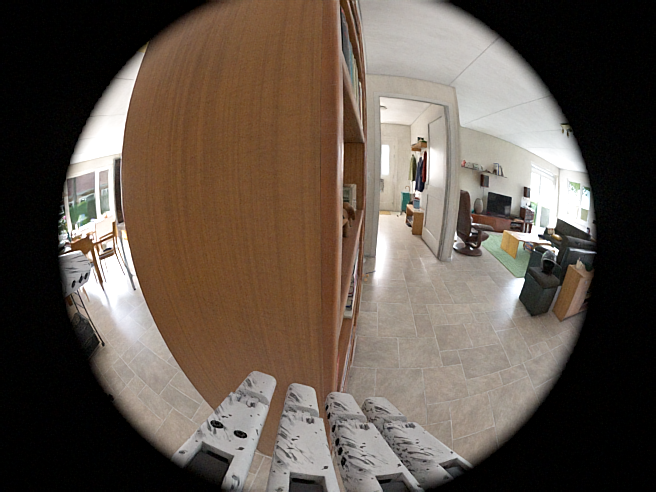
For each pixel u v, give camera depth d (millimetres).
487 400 741
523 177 4000
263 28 108
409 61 1663
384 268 2736
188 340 261
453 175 2501
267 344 216
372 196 2843
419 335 1538
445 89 2091
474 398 811
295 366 221
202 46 117
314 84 127
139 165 179
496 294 1918
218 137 152
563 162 2470
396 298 2081
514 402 584
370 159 2688
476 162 4344
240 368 250
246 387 66
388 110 4109
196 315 230
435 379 1083
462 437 551
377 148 2611
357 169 910
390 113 4349
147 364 957
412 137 5252
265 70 127
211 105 143
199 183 169
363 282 2411
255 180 159
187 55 122
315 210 158
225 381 281
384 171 6010
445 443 561
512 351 1058
